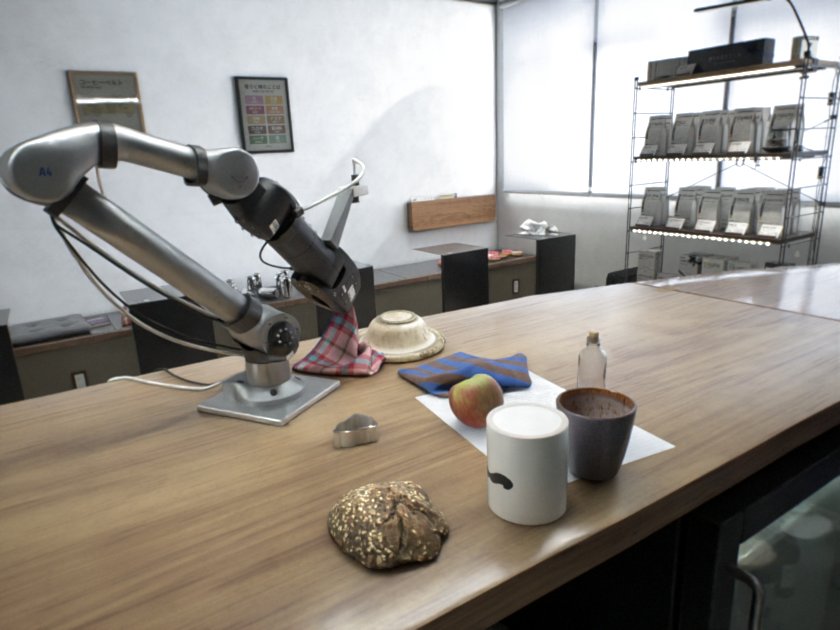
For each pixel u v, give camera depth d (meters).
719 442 0.713
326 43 3.911
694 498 0.650
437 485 0.650
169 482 0.682
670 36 3.370
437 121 4.504
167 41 3.400
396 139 4.342
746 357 0.983
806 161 2.902
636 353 1.026
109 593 0.509
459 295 3.665
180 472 0.703
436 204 4.573
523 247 4.812
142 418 0.858
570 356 1.027
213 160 0.753
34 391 2.973
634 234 3.895
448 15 4.371
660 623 0.791
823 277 1.502
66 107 3.198
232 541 0.571
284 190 0.829
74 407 0.908
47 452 0.768
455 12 4.399
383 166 4.328
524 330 1.184
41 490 0.678
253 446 0.758
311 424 0.813
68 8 3.116
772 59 2.748
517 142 4.555
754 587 0.687
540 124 4.323
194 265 0.774
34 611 0.492
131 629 0.468
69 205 0.680
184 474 0.698
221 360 1.091
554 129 4.220
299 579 0.515
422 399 0.877
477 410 0.747
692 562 0.730
